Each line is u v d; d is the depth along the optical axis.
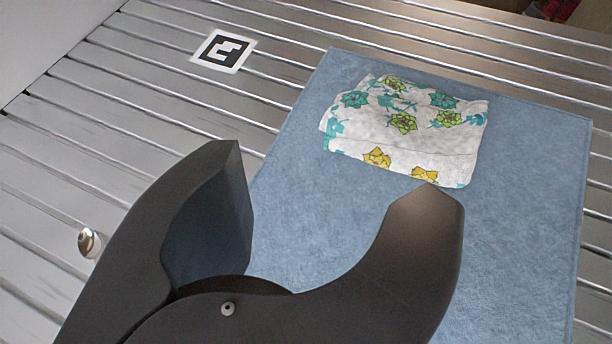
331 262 0.389
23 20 0.517
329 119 0.458
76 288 0.387
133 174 0.476
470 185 0.432
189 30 0.617
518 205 0.416
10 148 0.508
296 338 0.074
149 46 0.597
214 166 0.125
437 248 0.095
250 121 0.504
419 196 0.115
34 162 0.493
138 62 0.577
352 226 0.410
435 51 0.564
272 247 0.400
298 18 0.621
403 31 0.592
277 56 0.572
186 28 0.619
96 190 0.465
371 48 0.573
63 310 0.375
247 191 0.169
